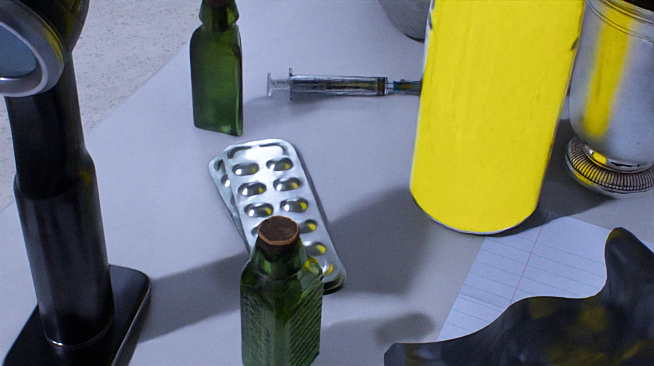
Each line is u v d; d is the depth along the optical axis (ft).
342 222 1.474
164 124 1.645
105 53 7.102
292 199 1.466
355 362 1.263
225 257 1.403
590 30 1.402
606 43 1.375
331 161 1.589
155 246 1.413
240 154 1.559
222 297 1.341
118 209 1.472
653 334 1.026
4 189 5.871
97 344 1.233
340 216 1.485
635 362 1.025
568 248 1.453
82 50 7.118
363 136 1.647
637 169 1.548
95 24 7.411
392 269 1.401
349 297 1.353
